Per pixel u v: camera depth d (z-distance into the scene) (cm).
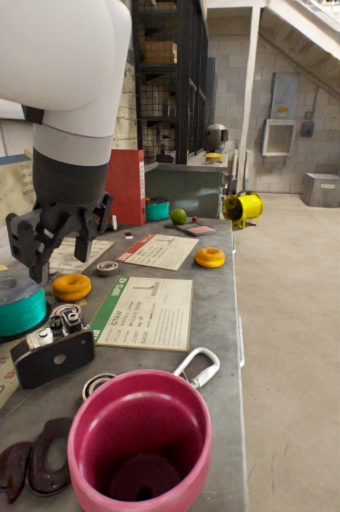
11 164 89.8
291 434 118.5
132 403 34.9
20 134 93.2
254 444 114.5
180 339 58.3
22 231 27.9
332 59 438.9
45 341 46.0
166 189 223.1
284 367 152.3
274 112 517.5
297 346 167.5
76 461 27.3
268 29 482.6
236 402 45.2
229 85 529.2
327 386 141.3
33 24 12.9
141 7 200.3
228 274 85.8
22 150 94.7
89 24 15.2
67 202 29.3
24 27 12.7
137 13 183.2
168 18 191.8
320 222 401.7
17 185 93.1
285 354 161.3
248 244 318.4
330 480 103.0
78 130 25.4
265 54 502.9
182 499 23.5
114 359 53.3
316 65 490.9
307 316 195.0
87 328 49.4
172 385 34.3
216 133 328.0
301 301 212.3
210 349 56.1
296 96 519.3
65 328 48.8
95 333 59.6
